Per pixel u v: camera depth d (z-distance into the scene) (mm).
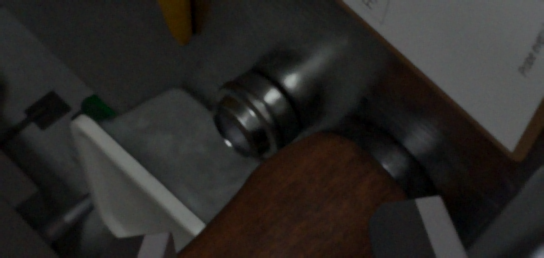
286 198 782
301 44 836
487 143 727
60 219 2871
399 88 769
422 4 678
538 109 657
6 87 3764
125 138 3208
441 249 123
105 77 1220
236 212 792
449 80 707
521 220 575
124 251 137
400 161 808
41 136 3666
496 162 733
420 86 747
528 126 675
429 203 139
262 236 770
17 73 3794
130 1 1034
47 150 3639
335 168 792
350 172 791
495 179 747
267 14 848
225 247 773
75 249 3457
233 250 769
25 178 2930
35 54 3835
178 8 916
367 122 831
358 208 780
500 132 699
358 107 830
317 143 816
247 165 1065
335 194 780
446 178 796
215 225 795
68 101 3737
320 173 789
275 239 767
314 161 798
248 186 811
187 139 1145
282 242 766
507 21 625
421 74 731
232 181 1122
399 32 717
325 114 877
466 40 666
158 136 1207
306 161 800
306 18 806
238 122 899
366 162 800
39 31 1299
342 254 771
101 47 1171
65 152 3636
